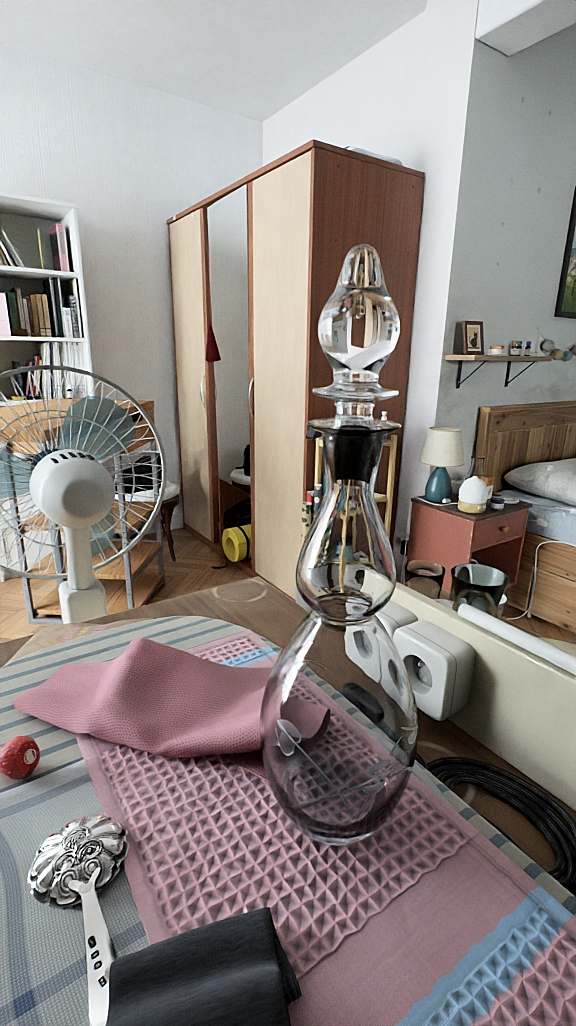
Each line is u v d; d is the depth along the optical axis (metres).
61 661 0.464
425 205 2.199
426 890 0.266
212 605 0.755
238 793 0.323
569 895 0.269
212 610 0.740
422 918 0.253
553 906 0.260
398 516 2.636
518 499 2.475
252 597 0.782
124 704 0.373
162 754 0.345
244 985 0.208
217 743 0.339
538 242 2.421
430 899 0.262
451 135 2.044
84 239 2.849
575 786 0.417
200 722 0.378
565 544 2.234
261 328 2.348
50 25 2.303
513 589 2.490
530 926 0.250
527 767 0.453
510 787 0.436
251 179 2.215
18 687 0.427
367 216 2.062
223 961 0.225
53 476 0.740
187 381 3.147
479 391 2.465
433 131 2.109
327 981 0.227
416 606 0.537
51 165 2.676
